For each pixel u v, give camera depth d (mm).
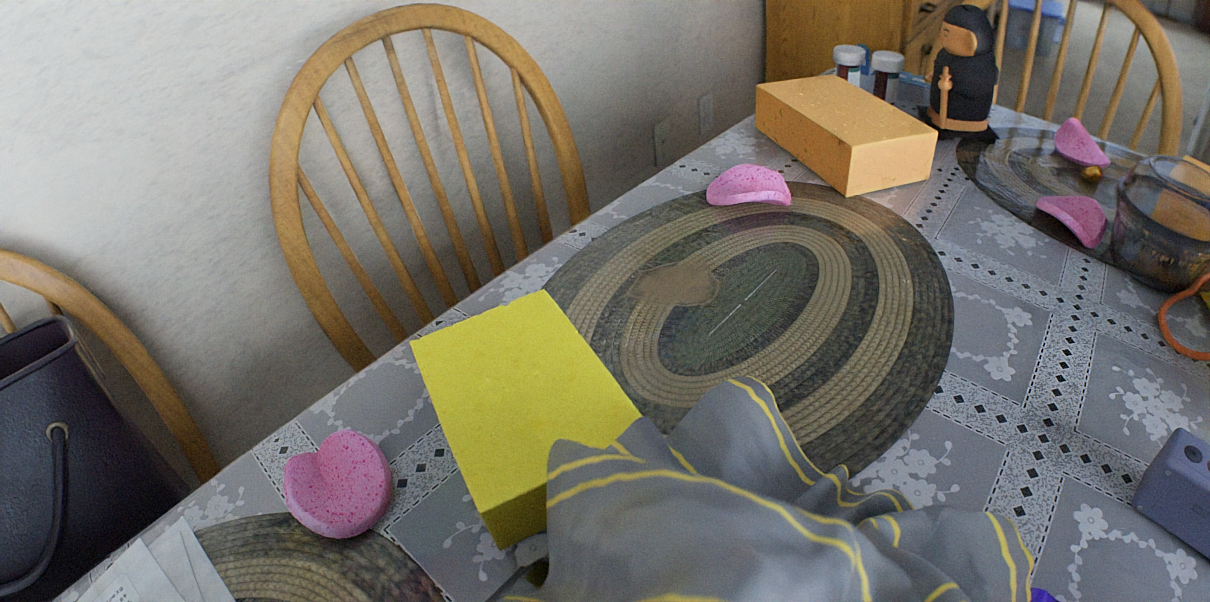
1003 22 790
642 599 165
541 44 1077
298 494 329
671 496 194
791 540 179
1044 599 242
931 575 209
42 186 517
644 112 1412
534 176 864
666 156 1549
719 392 349
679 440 344
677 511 185
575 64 1169
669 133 1521
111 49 530
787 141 636
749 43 1696
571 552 224
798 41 1658
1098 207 468
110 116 559
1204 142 1932
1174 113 647
